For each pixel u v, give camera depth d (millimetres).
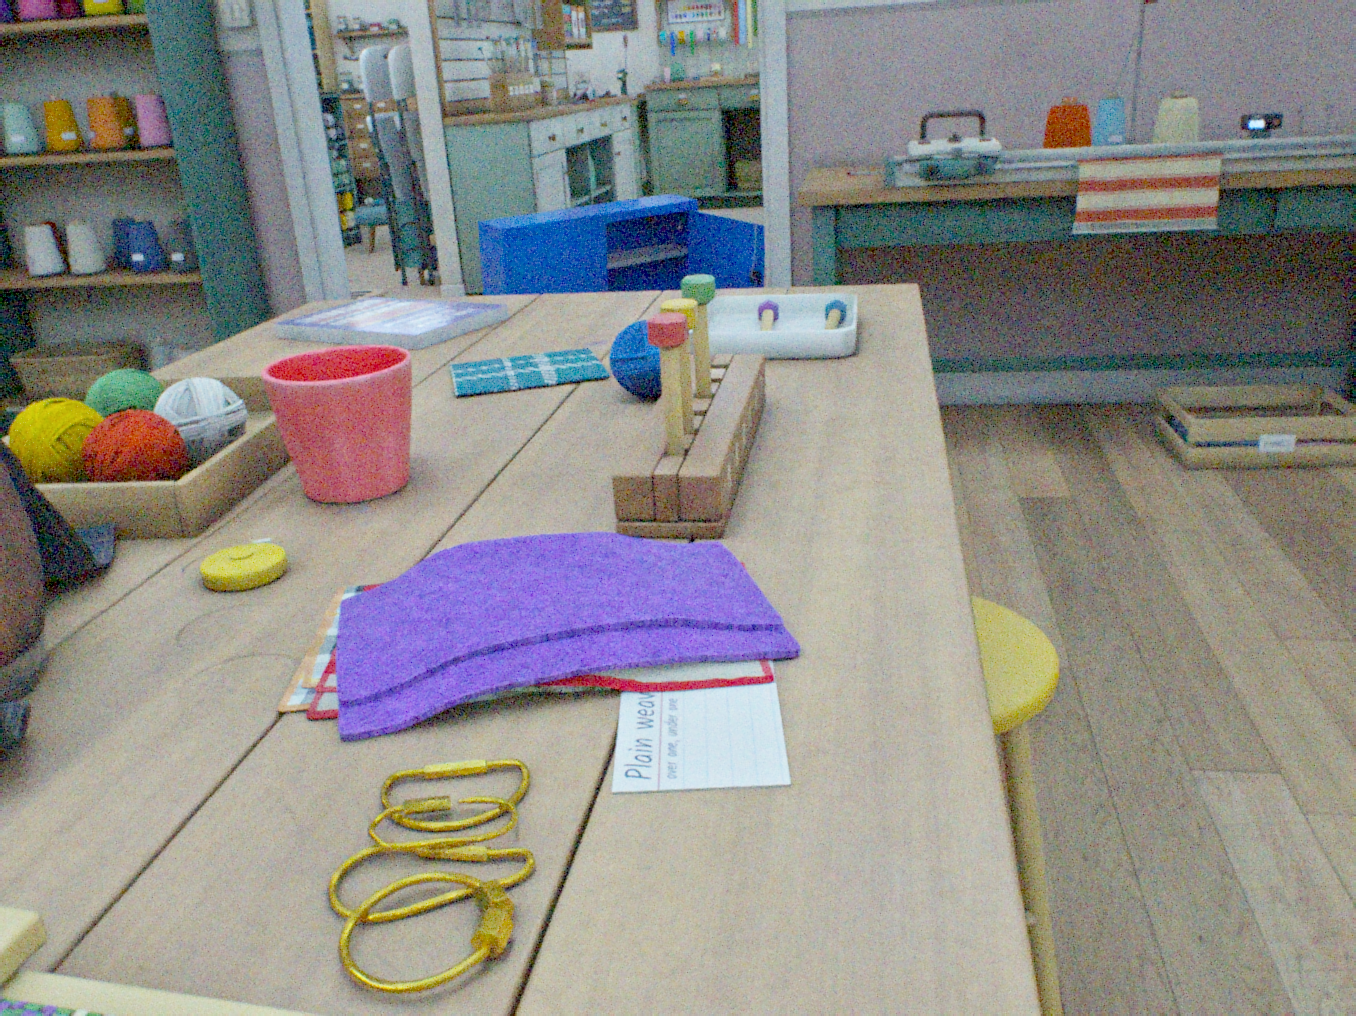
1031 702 1044
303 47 3530
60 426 840
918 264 3369
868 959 383
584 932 403
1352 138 2651
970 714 520
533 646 559
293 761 516
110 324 3839
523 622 571
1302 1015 1266
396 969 392
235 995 385
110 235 3719
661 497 722
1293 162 2564
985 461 3008
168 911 426
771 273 3447
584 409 1024
